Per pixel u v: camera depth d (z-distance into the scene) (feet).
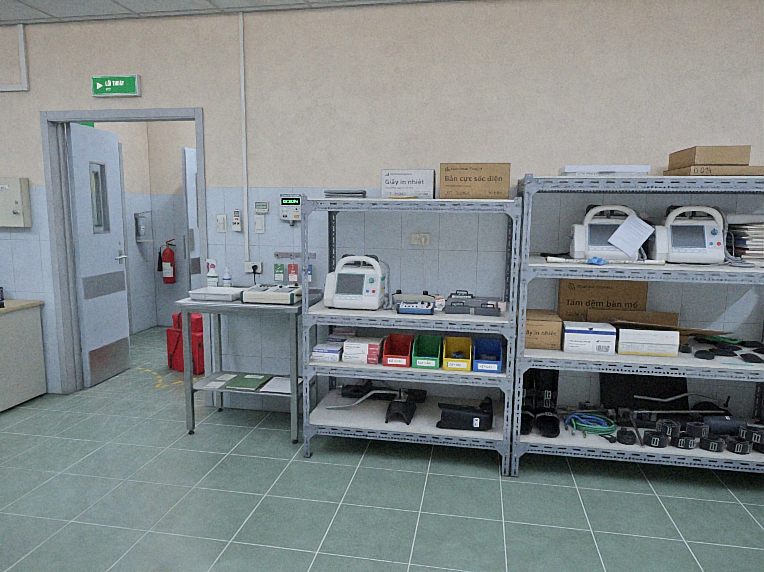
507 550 7.768
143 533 8.076
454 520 8.499
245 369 12.923
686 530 8.301
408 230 11.759
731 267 9.061
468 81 11.111
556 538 8.064
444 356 10.158
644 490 9.471
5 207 13.144
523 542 7.958
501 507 8.883
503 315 10.005
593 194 10.988
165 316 21.897
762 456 9.216
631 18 10.421
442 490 9.398
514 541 7.980
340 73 11.546
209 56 12.001
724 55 10.232
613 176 8.872
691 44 10.303
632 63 10.528
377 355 10.200
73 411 12.790
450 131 11.314
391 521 8.454
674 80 10.440
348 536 8.057
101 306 14.790
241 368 12.938
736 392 11.039
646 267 8.980
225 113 12.121
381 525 8.345
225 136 12.197
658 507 8.934
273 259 12.404
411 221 11.720
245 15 11.731
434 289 11.841
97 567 7.309
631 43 10.482
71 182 13.621
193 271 19.548
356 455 10.685
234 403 13.104
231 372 12.670
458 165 9.752
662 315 10.594
